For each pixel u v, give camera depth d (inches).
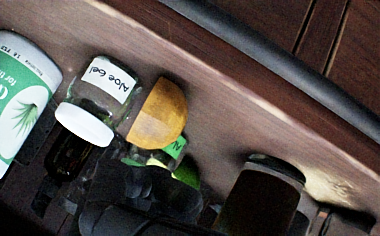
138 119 11.21
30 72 15.14
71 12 11.50
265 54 9.59
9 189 22.51
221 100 11.97
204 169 19.61
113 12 10.50
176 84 12.50
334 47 13.44
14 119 14.85
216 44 11.00
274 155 13.76
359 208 14.36
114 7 10.49
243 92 10.97
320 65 12.99
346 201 14.36
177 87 12.03
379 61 13.82
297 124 11.13
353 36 13.74
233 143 14.63
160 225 4.04
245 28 9.52
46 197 17.14
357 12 14.11
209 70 10.83
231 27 9.45
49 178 17.29
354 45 13.65
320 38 13.27
